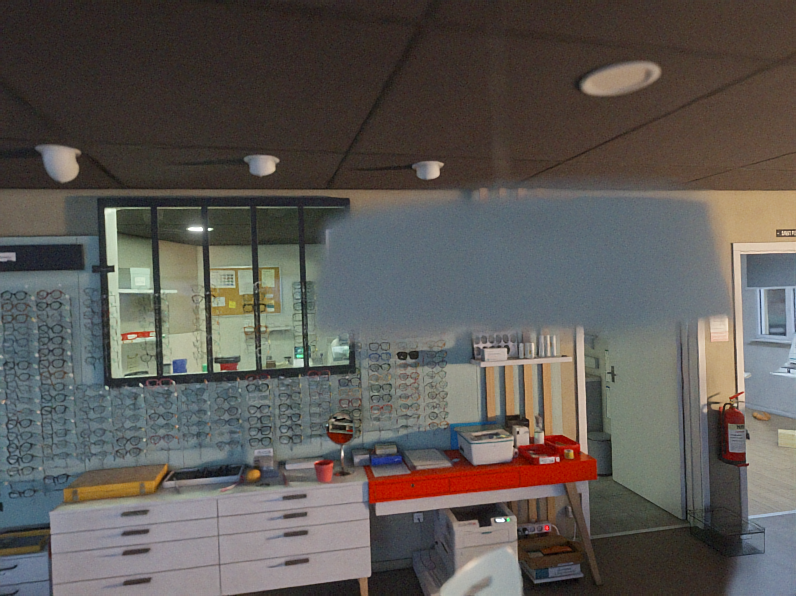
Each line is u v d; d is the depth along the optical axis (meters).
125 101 1.774
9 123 1.944
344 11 1.267
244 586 2.743
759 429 6.294
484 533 2.903
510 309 0.499
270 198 3.160
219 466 3.110
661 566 3.275
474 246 0.519
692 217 0.559
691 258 0.541
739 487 3.819
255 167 2.515
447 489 2.926
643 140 2.460
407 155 2.566
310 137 2.237
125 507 2.638
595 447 4.911
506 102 1.909
